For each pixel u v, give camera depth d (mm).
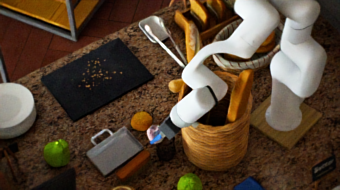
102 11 4877
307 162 3134
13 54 4713
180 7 3604
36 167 3163
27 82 3398
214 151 3030
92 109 3296
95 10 4830
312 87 2959
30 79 3406
